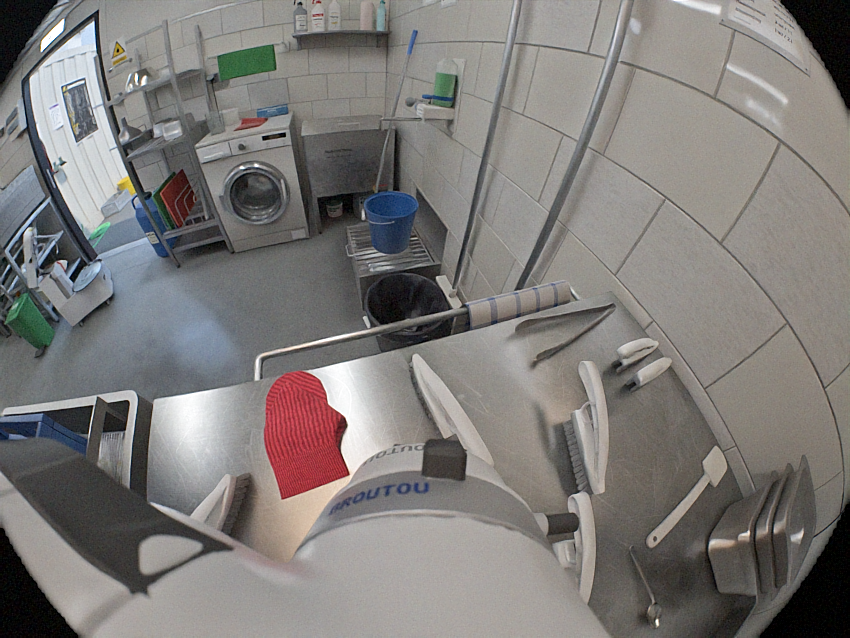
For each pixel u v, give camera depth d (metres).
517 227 0.789
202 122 1.303
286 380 0.315
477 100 0.794
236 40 1.088
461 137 0.961
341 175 1.675
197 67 1.096
